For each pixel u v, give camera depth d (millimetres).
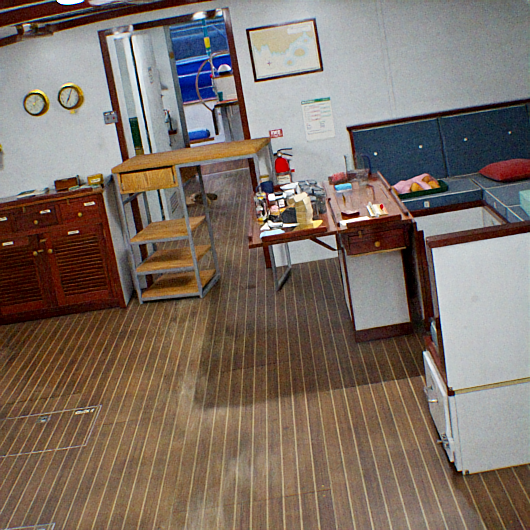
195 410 4810
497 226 3509
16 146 7004
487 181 6688
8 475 4401
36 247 6729
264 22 6783
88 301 6826
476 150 6904
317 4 6750
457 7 6749
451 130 6890
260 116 6949
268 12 6765
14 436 4856
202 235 8716
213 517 3726
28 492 4195
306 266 7094
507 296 3527
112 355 5860
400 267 5259
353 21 6779
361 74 6872
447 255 3489
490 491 3547
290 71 6858
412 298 5357
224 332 5932
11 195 7095
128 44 8531
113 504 3964
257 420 4565
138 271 6801
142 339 6069
